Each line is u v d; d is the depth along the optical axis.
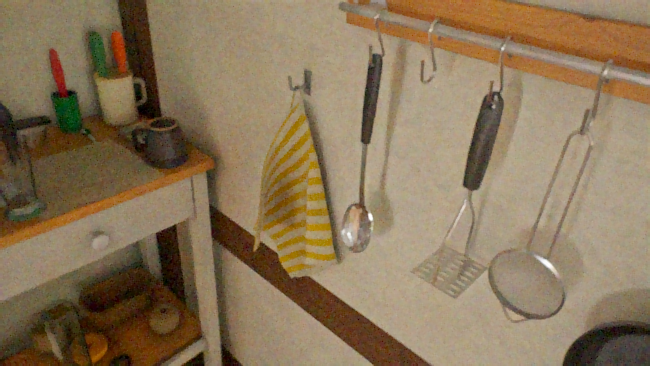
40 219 0.888
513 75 0.580
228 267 1.315
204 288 1.299
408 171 0.747
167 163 1.062
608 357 0.562
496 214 0.663
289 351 1.235
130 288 1.525
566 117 0.554
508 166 0.626
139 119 1.280
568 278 0.622
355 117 0.786
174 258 1.571
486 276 0.712
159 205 1.077
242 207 1.148
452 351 0.818
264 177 0.917
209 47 1.010
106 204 0.961
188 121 1.186
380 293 0.898
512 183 0.630
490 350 0.758
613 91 0.496
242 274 1.271
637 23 0.477
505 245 0.671
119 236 1.032
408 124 0.715
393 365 0.945
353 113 0.786
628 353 0.548
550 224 0.613
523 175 0.616
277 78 0.890
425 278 0.654
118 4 1.225
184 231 1.441
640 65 0.472
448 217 0.723
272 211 1.035
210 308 1.352
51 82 1.191
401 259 0.827
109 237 1.015
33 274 0.925
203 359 1.645
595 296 0.605
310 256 0.913
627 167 0.528
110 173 1.037
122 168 1.058
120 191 0.980
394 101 0.719
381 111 0.743
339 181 0.869
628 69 0.440
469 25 0.578
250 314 1.321
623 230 0.554
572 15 0.498
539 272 0.603
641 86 0.477
